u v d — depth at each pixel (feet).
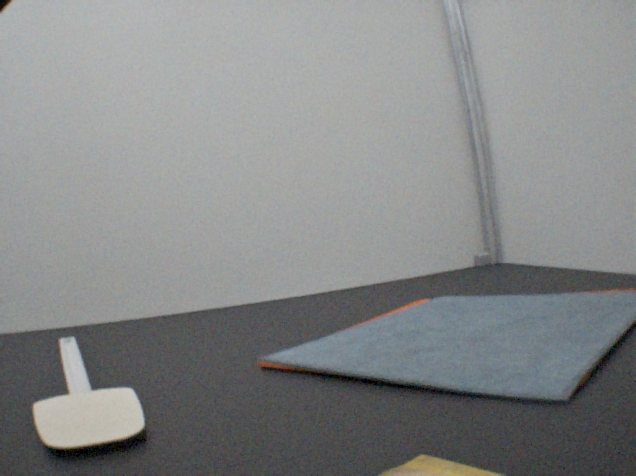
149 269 2.363
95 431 0.880
